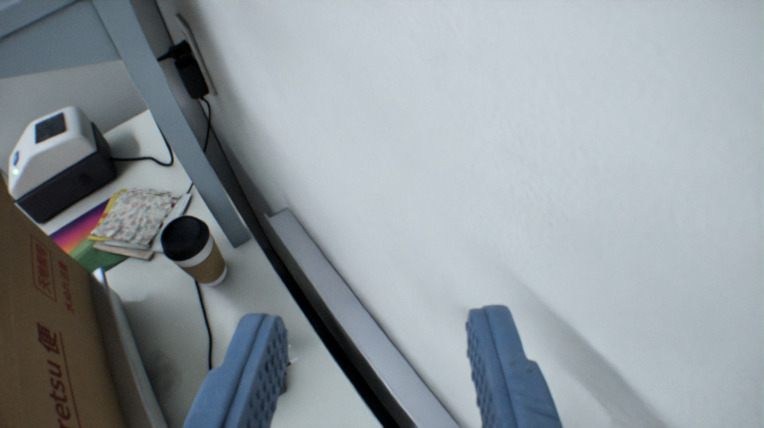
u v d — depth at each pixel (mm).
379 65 153
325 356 498
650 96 70
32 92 698
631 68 71
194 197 669
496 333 94
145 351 507
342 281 482
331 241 425
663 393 107
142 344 513
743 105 55
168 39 830
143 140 773
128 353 434
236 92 450
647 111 72
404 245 238
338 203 316
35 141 586
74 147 616
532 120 102
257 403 87
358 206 275
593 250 107
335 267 493
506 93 105
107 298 476
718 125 61
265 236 1519
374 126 186
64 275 426
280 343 108
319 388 474
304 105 258
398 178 194
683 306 87
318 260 501
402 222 221
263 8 227
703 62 58
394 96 156
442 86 127
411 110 151
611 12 68
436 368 335
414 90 142
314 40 190
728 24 51
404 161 179
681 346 93
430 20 114
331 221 373
